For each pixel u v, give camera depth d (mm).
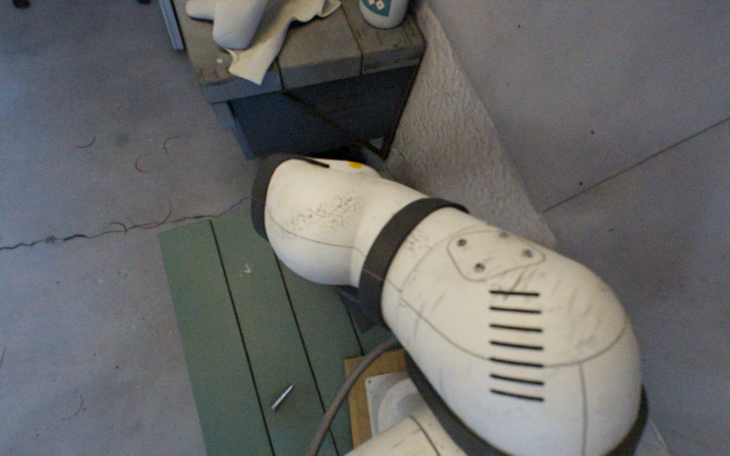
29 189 1060
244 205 1163
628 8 250
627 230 308
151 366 967
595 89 293
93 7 1308
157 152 1169
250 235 595
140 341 981
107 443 894
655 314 308
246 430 503
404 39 513
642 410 103
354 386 537
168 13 1140
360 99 613
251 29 431
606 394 86
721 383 273
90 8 1305
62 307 975
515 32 356
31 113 1137
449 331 101
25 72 1179
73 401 910
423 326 113
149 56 1282
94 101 1188
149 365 967
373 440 155
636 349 95
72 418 898
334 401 194
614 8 259
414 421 153
